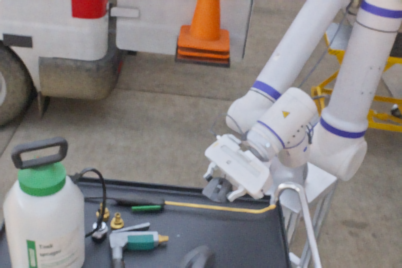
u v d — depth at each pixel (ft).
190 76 13.142
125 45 9.661
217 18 8.638
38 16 8.830
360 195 9.869
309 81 13.647
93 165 9.734
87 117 11.064
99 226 4.247
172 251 4.440
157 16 9.349
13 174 9.271
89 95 9.632
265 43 15.418
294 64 4.932
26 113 10.941
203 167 10.056
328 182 6.519
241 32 9.490
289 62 4.918
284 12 17.827
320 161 5.835
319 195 6.346
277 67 4.921
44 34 8.995
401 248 8.790
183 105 11.916
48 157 3.649
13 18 8.860
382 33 5.014
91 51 9.181
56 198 3.659
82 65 9.285
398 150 11.333
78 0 8.629
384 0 4.864
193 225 4.731
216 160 4.415
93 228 4.562
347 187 10.032
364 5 5.029
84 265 4.210
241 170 4.276
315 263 4.129
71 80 9.432
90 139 10.413
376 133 11.826
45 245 3.719
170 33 9.510
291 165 4.869
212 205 4.987
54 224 3.645
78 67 9.291
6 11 8.791
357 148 5.648
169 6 9.241
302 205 4.707
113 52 9.707
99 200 4.870
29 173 3.632
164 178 9.646
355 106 5.431
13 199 3.665
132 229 4.510
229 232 4.707
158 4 9.224
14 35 8.981
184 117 11.491
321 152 5.788
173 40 9.586
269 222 4.876
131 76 12.798
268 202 5.114
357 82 5.302
